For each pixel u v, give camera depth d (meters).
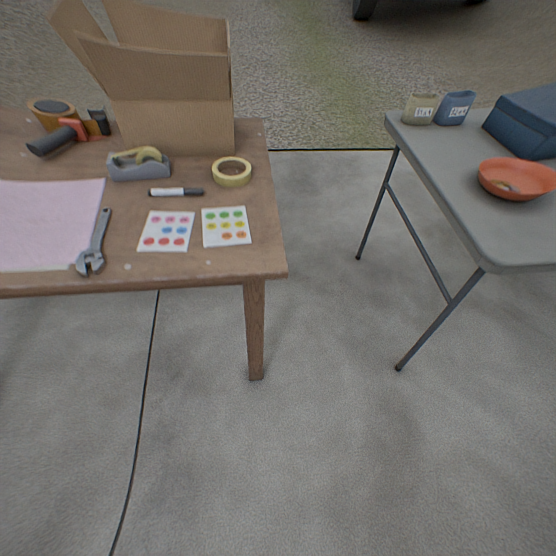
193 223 0.722
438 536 0.969
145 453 1.049
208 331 1.353
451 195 0.810
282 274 0.650
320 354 1.312
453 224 0.789
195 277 0.627
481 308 1.502
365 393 1.219
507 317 1.477
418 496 1.014
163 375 1.223
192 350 1.295
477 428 1.155
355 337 1.371
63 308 1.385
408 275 1.611
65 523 0.955
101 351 1.269
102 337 1.308
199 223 0.723
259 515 0.960
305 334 1.367
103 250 0.656
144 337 1.320
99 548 0.924
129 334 1.325
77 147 0.902
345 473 1.043
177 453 1.055
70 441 1.064
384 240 1.765
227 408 1.158
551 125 0.875
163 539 0.925
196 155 0.895
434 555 0.948
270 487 1.007
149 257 0.651
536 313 1.500
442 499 1.017
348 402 1.194
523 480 1.079
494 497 1.040
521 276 1.648
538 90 1.001
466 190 0.829
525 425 1.178
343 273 1.598
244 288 0.747
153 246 0.669
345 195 2.009
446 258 1.702
